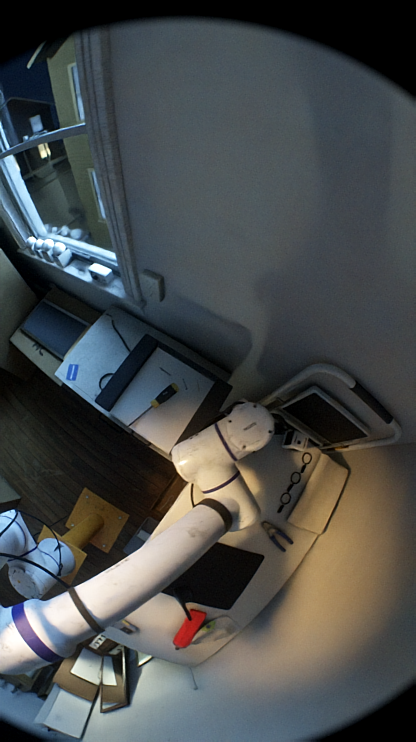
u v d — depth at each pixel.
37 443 1.373
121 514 1.273
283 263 0.362
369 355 0.389
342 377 0.474
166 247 0.504
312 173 0.167
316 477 0.667
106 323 0.953
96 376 0.885
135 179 0.327
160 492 1.340
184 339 0.943
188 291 0.632
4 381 1.481
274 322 0.532
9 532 0.406
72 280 1.036
